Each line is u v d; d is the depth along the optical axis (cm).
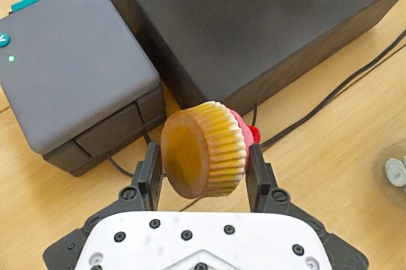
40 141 21.1
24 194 29.5
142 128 30.1
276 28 25.8
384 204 31.3
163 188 30.5
